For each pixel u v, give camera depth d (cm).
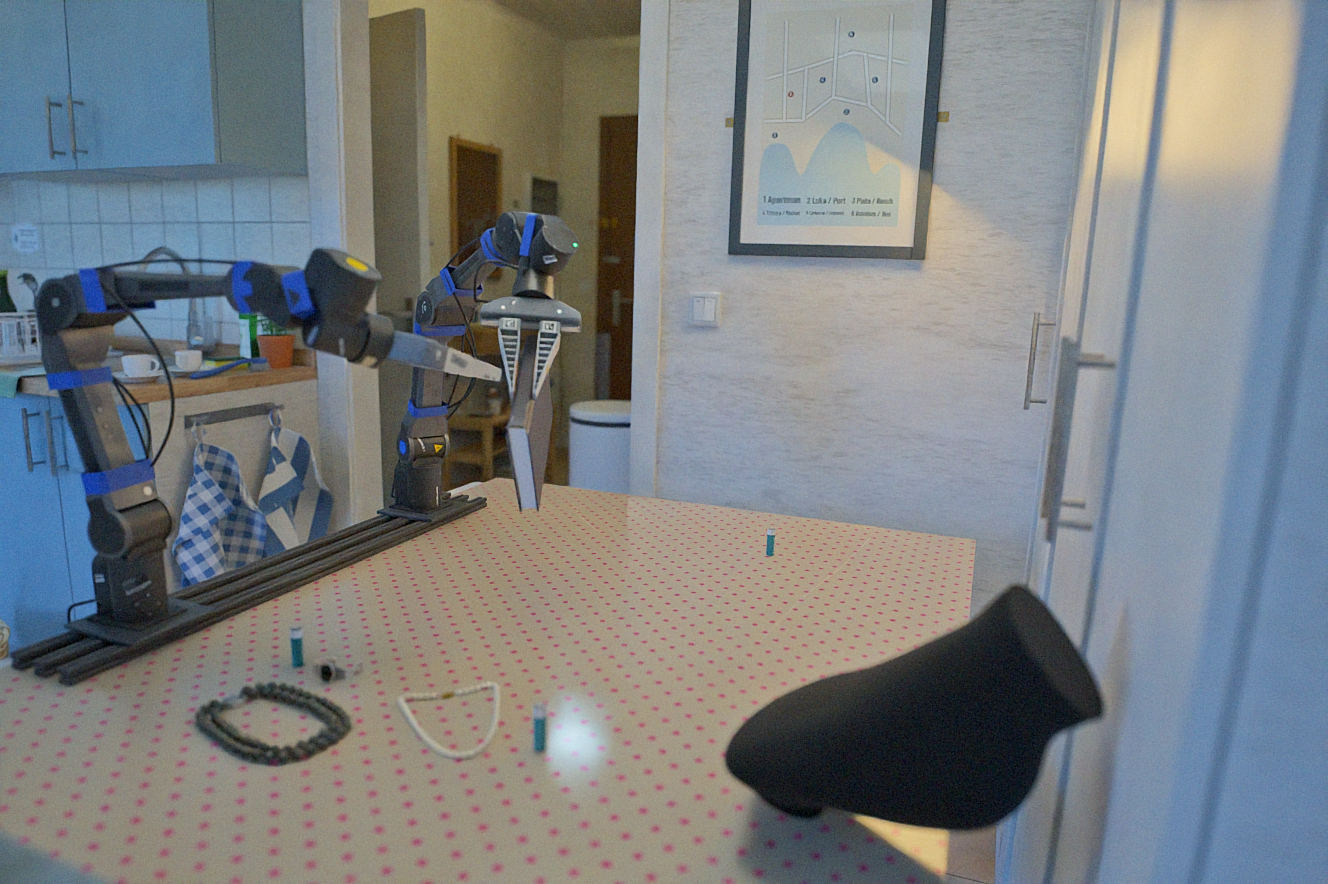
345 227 240.2
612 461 316.3
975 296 182.9
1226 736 40.7
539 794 79.5
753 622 121.3
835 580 139.4
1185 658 42.3
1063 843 82.6
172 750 83.9
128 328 280.0
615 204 513.5
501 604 124.8
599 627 117.9
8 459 224.0
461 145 422.2
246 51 217.1
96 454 102.7
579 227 524.8
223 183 253.9
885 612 126.5
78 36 222.6
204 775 80.1
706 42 194.1
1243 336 38.4
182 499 214.0
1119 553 70.7
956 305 184.7
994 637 63.1
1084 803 73.1
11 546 230.5
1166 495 55.0
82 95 225.8
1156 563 55.7
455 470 450.9
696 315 205.7
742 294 201.7
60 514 219.7
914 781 64.4
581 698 98.0
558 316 120.2
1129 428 72.7
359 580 132.2
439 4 397.3
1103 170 115.9
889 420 194.4
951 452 190.6
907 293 188.0
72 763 80.8
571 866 69.8
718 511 178.2
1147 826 45.8
